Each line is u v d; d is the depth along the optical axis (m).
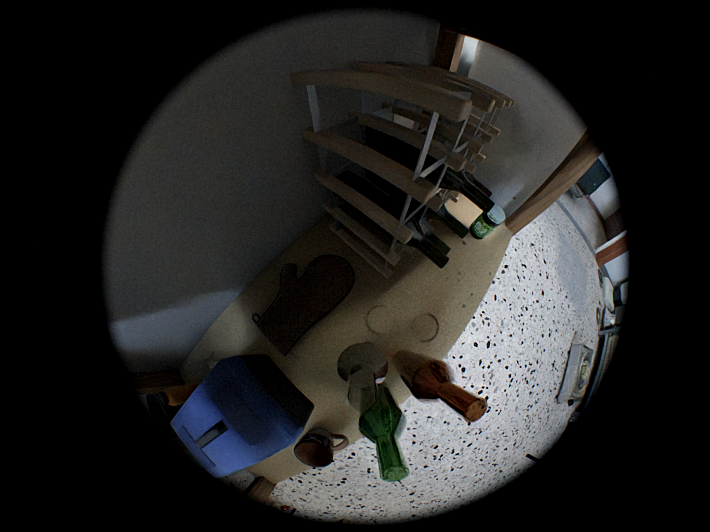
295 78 0.122
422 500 0.232
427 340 0.402
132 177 0.069
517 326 0.540
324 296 0.414
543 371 0.445
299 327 0.386
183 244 0.222
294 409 0.259
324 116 0.277
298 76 0.118
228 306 0.421
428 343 0.400
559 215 0.809
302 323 0.390
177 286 0.249
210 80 0.075
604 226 0.892
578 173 0.181
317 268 0.439
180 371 0.318
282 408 0.234
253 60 0.091
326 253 0.484
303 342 0.398
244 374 0.235
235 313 0.415
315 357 0.385
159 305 0.214
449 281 0.458
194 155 0.147
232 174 0.231
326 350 0.393
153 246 0.160
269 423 0.182
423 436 0.402
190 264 0.260
